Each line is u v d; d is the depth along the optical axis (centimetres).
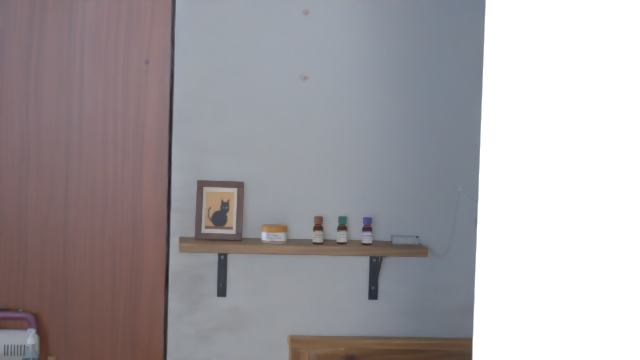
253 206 396.4
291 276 398.6
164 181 412.3
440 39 398.1
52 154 409.0
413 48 397.6
